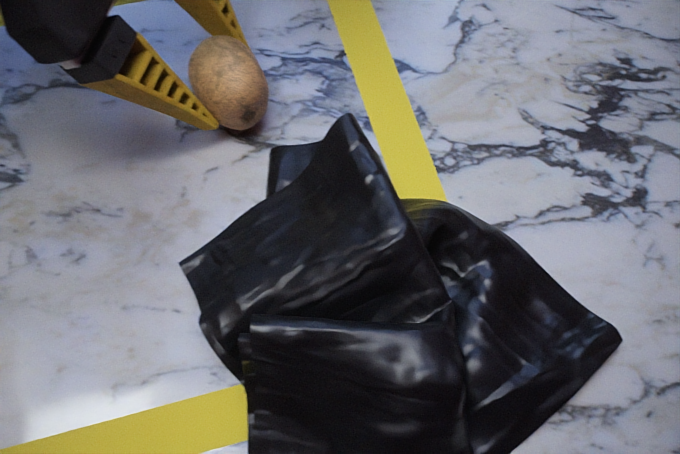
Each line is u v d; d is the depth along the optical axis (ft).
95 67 0.972
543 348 1.105
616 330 1.118
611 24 1.407
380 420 0.951
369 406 0.957
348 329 0.951
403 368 0.930
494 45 1.371
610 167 1.272
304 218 1.097
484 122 1.298
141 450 1.036
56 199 1.192
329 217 1.069
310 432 1.006
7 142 1.232
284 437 1.012
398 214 1.011
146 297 1.131
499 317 1.110
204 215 1.194
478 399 1.061
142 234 1.174
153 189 1.209
